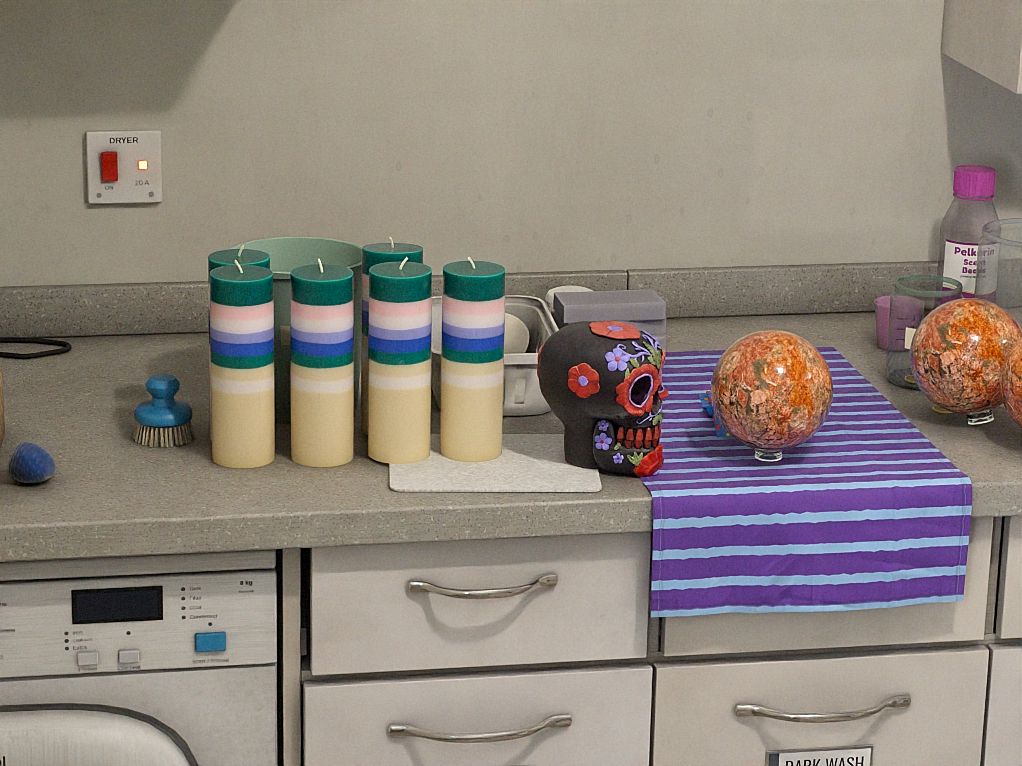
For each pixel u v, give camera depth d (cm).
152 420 275.6
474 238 321.2
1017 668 280.6
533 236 322.5
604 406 266.3
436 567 265.3
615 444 268.9
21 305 311.7
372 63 312.5
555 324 296.4
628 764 275.9
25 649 261.7
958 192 317.1
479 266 270.7
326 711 267.9
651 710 276.2
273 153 313.6
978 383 282.5
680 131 321.7
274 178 314.6
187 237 314.9
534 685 271.2
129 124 309.5
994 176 316.8
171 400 277.4
